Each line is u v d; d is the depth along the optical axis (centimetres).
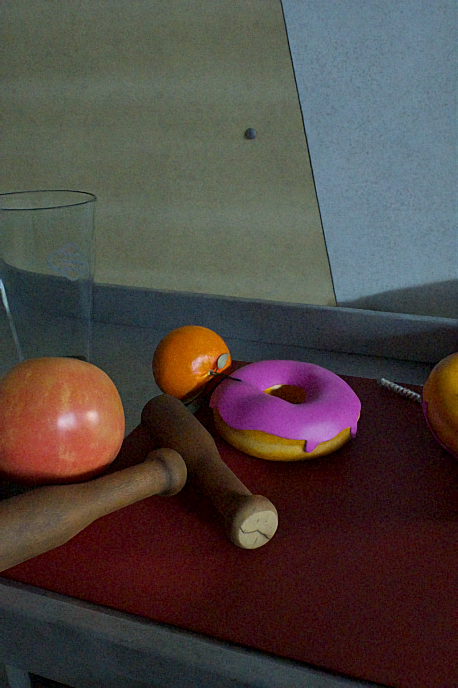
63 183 80.2
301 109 66.1
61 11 70.0
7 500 30.9
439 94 61.1
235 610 30.4
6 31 73.3
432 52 59.7
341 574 32.5
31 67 74.3
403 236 68.6
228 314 62.3
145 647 26.2
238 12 63.9
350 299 74.1
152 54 68.8
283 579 32.2
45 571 32.9
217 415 43.4
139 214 78.5
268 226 73.5
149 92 70.9
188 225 76.9
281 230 73.2
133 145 74.5
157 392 52.3
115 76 71.4
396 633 29.0
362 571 32.7
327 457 42.7
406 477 40.4
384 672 27.1
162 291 64.2
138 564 33.3
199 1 64.7
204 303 62.8
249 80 66.6
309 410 40.9
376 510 37.3
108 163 76.7
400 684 26.6
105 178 77.8
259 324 61.5
